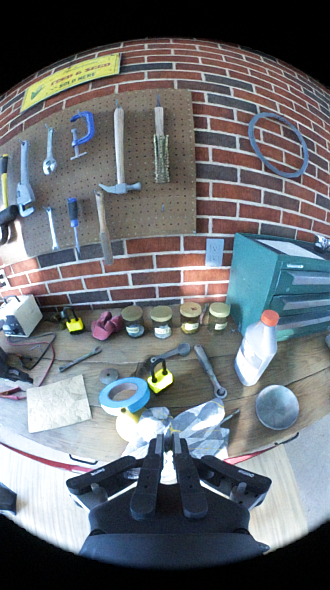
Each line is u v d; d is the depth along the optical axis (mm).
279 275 365
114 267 632
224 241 595
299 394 338
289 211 512
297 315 452
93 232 524
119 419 314
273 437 258
